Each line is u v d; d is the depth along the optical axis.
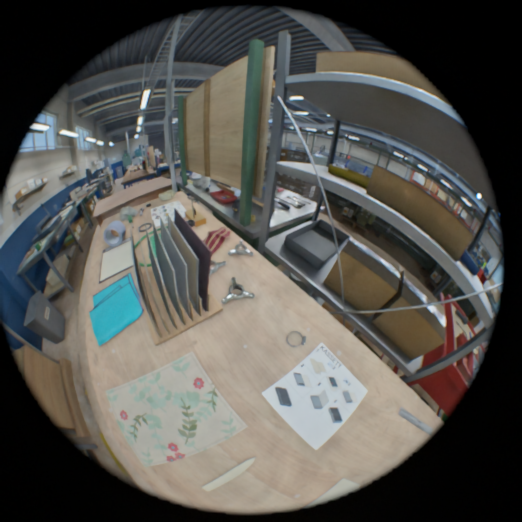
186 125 0.853
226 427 0.178
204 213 0.799
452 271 0.114
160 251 0.329
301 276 0.536
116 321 0.312
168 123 0.889
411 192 0.175
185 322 0.344
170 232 0.399
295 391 0.242
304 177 0.363
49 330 0.482
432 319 0.197
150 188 1.596
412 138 0.195
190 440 0.141
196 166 0.991
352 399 0.203
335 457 0.089
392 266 0.356
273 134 0.357
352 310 0.419
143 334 0.310
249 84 0.288
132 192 1.549
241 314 0.388
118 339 0.279
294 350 0.318
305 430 0.167
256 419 0.196
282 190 1.186
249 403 0.224
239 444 0.148
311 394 0.232
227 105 0.475
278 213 0.844
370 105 0.175
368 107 0.192
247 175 0.539
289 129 3.619
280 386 0.253
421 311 0.225
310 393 0.235
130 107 3.795
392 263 0.370
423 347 0.201
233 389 0.246
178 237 0.336
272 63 0.219
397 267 0.357
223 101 0.476
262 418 0.197
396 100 0.085
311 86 0.204
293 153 2.007
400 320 0.281
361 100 0.175
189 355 0.293
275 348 0.322
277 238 0.689
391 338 0.314
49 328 0.490
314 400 0.220
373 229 2.672
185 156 1.042
